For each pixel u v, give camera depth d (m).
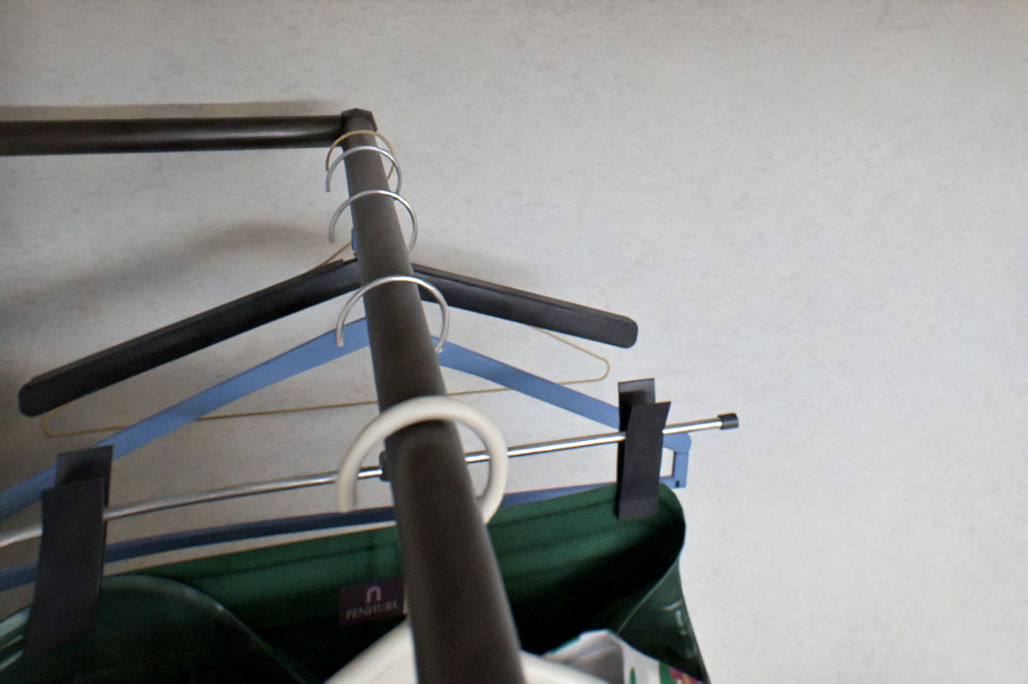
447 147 0.760
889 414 0.931
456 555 0.219
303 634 0.385
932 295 0.927
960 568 0.981
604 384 0.832
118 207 0.692
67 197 0.681
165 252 0.707
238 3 0.697
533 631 0.420
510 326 0.798
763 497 0.900
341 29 0.722
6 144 0.577
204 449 0.735
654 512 0.423
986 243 0.938
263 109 0.713
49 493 0.334
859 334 0.907
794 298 0.879
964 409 0.958
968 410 0.960
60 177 0.678
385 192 0.477
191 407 0.465
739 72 0.830
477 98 0.762
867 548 0.945
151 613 0.360
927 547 0.967
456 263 0.776
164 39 0.686
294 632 0.384
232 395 0.469
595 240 0.811
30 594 0.714
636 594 0.397
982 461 0.974
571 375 0.821
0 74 0.657
